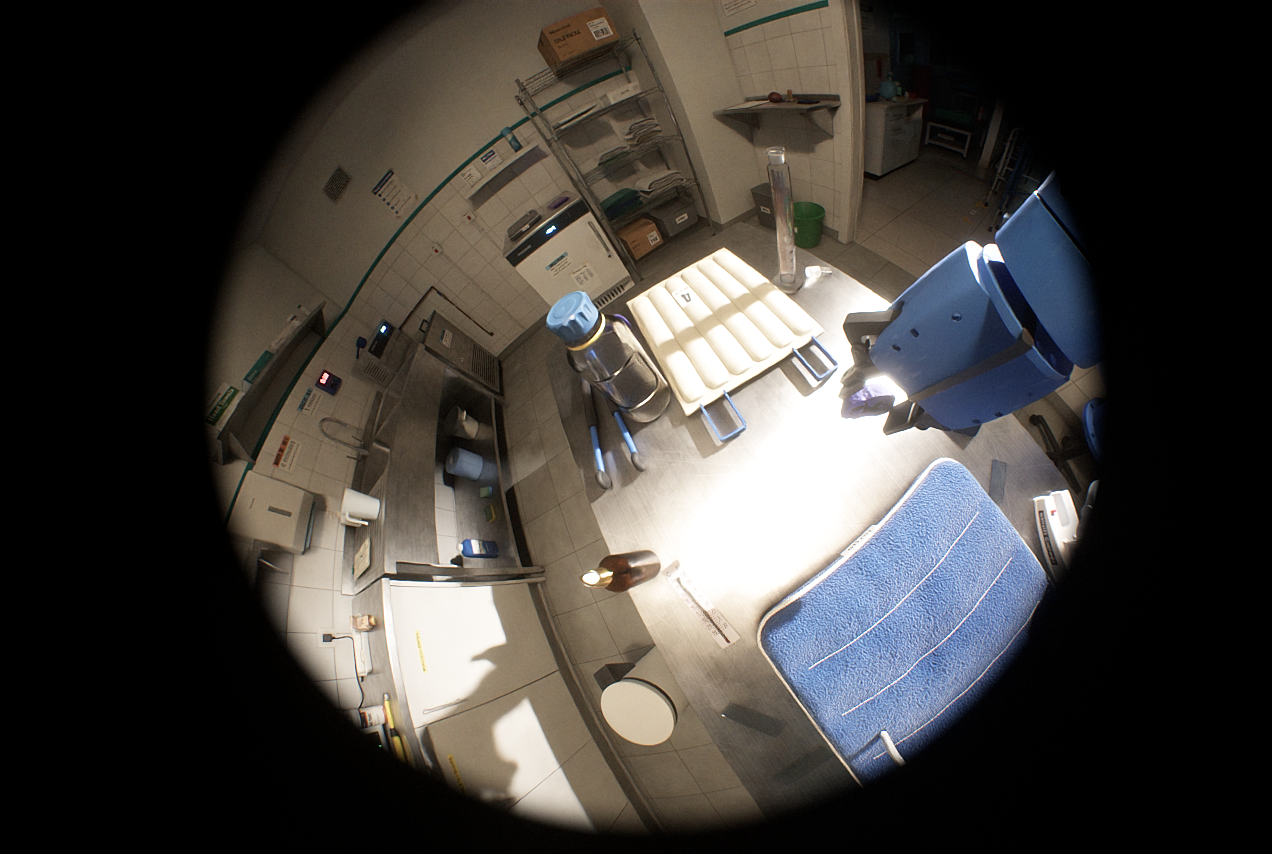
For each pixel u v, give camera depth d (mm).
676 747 510
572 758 394
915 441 233
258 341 478
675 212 1805
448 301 1707
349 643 351
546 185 1522
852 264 1369
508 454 1747
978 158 1211
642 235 1842
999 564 94
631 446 375
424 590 585
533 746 367
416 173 985
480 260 1669
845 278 382
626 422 421
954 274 69
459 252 1534
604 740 572
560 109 1144
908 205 1383
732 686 180
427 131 838
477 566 1152
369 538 597
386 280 1310
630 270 2224
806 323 353
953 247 1056
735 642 212
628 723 407
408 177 970
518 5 478
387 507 640
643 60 945
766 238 506
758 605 228
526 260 1380
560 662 845
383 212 1010
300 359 749
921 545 150
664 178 1590
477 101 866
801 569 230
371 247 1097
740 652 203
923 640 103
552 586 1148
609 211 1634
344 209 810
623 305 569
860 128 782
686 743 514
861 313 146
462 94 784
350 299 1190
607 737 594
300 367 740
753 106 970
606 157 1342
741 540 276
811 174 1278
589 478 398
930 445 220
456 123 904
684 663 215
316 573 414
